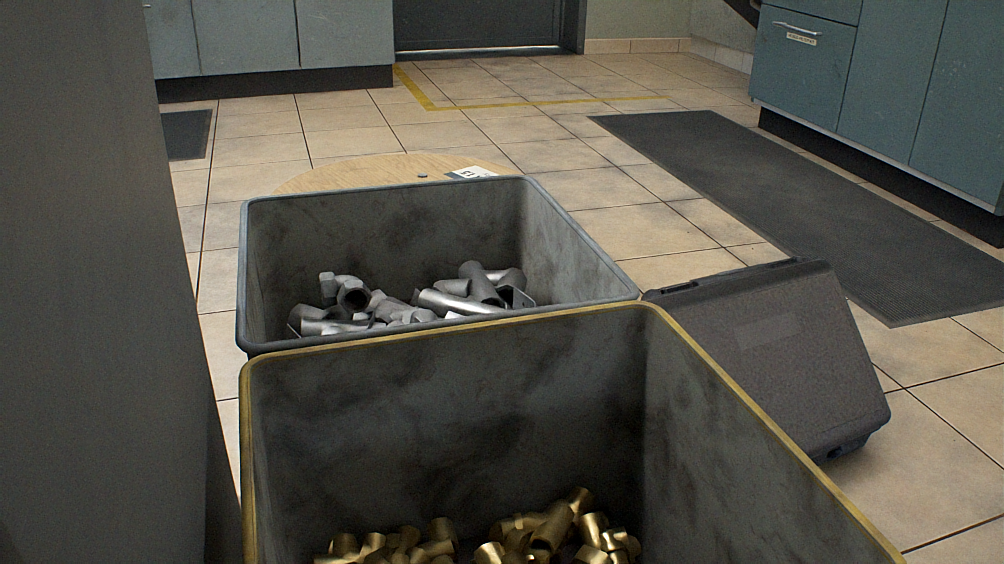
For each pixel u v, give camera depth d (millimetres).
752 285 1039
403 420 607
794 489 463
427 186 873
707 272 1631
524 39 3923
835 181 2187
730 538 540
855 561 412
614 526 667
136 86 436
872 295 1548
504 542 638
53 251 241
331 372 566
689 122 2706
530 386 632
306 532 628
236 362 1280
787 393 995
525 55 3753
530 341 611
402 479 635
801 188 2121
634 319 634
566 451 680
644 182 2130
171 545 365
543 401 644
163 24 2630
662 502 640
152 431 363
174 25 2644
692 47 3981
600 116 2743
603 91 3111
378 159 1340
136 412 334
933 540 941
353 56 2905
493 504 682
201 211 1873
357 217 865
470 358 600
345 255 882
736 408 519
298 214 842
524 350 613
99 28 346
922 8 1831
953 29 1749
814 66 2265
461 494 664
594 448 690
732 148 2443
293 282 878
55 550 202
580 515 647
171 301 479
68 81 281
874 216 1947
